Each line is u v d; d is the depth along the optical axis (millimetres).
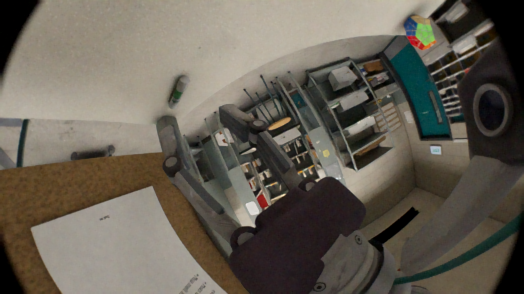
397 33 86
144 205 105
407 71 1048
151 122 171
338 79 1800
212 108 1849
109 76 51
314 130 1702
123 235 64
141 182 114
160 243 100
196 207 52
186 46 89
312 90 2336
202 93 185
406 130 1822
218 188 2457
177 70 114
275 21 97
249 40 119
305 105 1733
